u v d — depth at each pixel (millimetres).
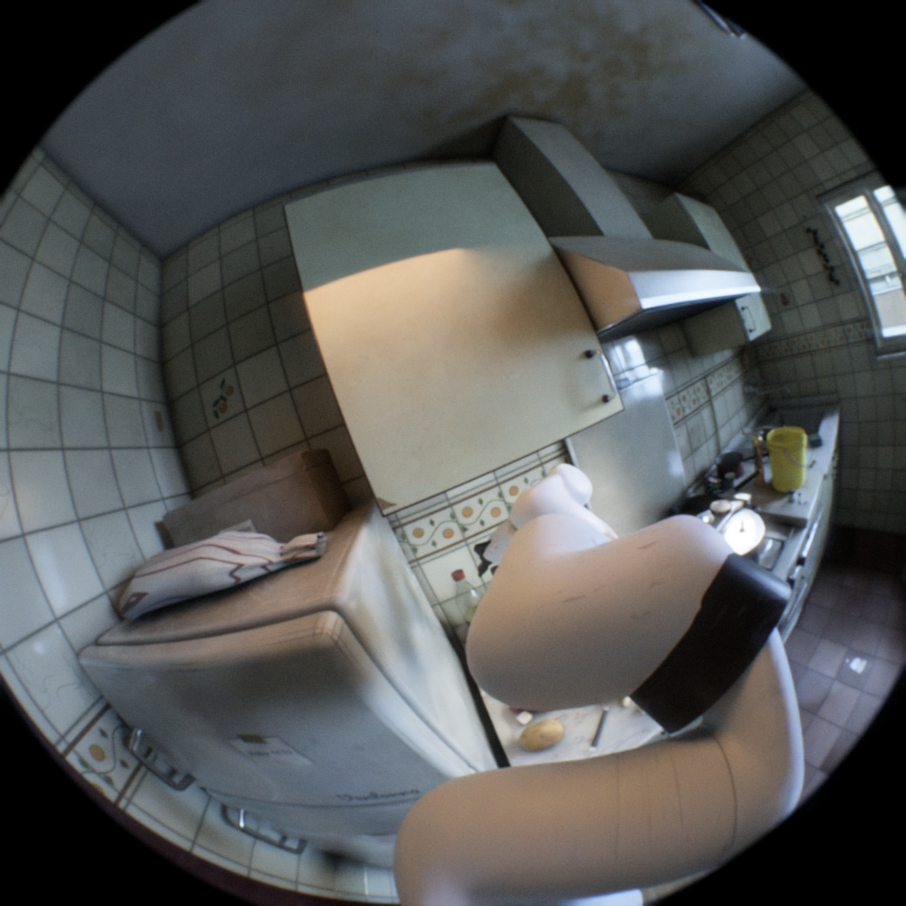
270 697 151
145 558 380
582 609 92
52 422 188
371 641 233
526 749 332
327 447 739
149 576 242
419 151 735
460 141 722
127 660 118
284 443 717
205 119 227
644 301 395
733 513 481
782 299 795
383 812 159
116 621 219
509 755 339
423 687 285
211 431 674
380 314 451
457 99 501
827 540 596
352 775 158
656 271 411
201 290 654
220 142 338
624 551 105
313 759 152
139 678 115
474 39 237
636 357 922
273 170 565
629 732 281
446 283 471
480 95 491
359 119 500
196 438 663
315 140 522
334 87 337
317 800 144
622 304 438
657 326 825
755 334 697
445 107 532
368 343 448
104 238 271
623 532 861
